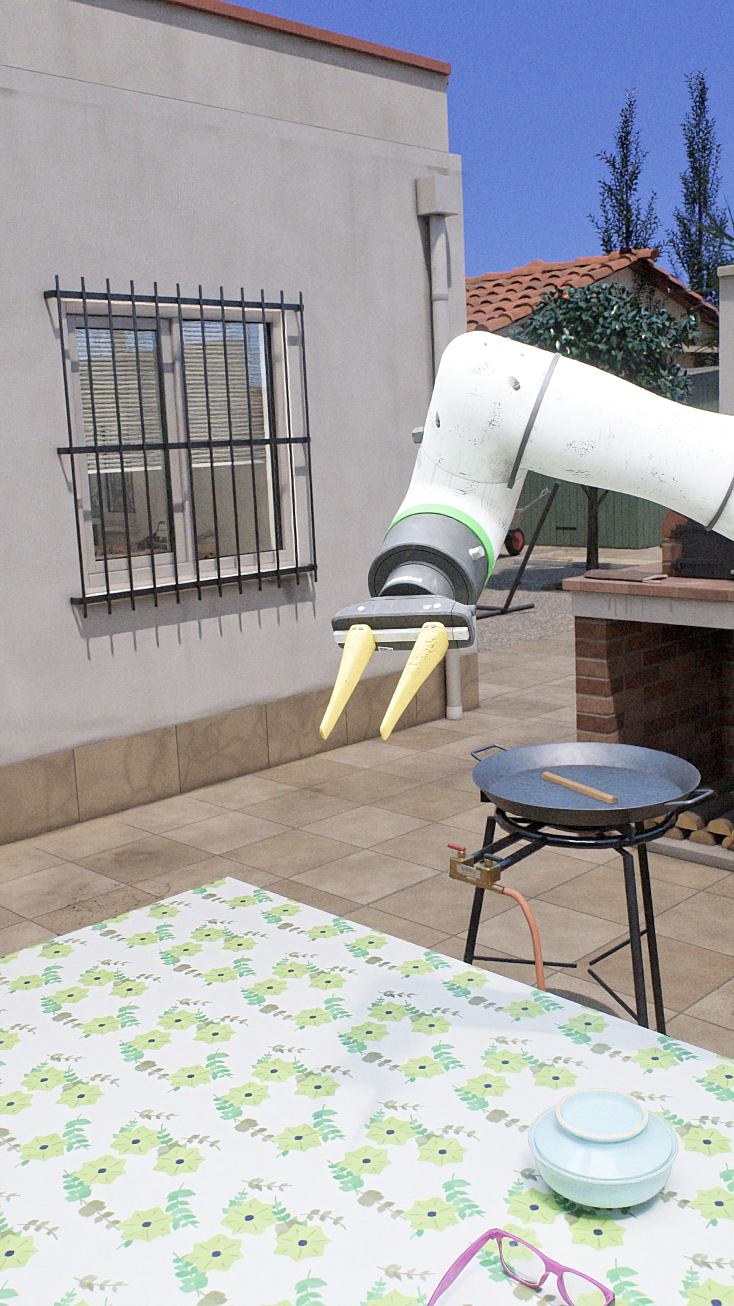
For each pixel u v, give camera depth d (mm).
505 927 3836
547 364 1058
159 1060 1429
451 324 6490
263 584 5721
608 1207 1093
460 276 6508
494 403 1054
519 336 10928
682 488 1049
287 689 5884
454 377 1063
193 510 5307
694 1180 1156
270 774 5728
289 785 5531
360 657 1006
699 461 1036
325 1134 1261
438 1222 1112
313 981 1619
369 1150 1229
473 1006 1528
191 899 1932
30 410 4799
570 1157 1107
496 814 2702
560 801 2655
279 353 5709
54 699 4985
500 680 7642
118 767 5226
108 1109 1328
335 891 4208
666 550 4398
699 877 4182
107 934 1808
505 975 3497
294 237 5675
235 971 1661
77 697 5061
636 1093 1312
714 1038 3085
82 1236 1115
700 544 4279
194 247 5283
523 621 9964
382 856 4537
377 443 6174
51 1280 1058
